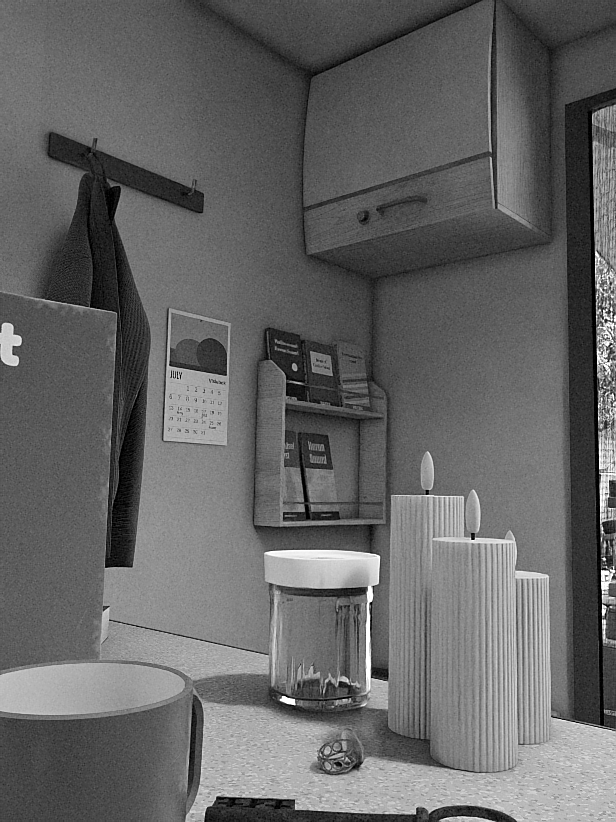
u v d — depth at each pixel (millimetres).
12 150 1455
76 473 356
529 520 1925
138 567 1620
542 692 482
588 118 1906
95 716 229
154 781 239
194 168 1803
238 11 1877
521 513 1941
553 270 1947
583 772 428
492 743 427
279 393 1865
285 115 2062
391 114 1914
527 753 457
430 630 486
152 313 1685
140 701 295
